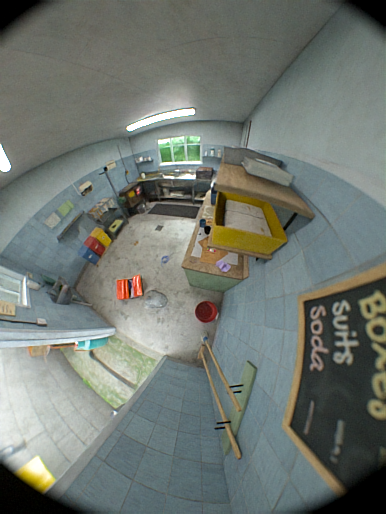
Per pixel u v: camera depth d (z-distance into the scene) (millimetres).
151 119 879
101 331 809
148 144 1982
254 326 430
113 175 1967
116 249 2102
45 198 565
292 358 123
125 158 2065
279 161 348
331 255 135
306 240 246
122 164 2077
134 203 2651
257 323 416
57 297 580
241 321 611
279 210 447
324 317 100
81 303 1043
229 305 1034
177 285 1640
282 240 356
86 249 1488
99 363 633
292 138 216
